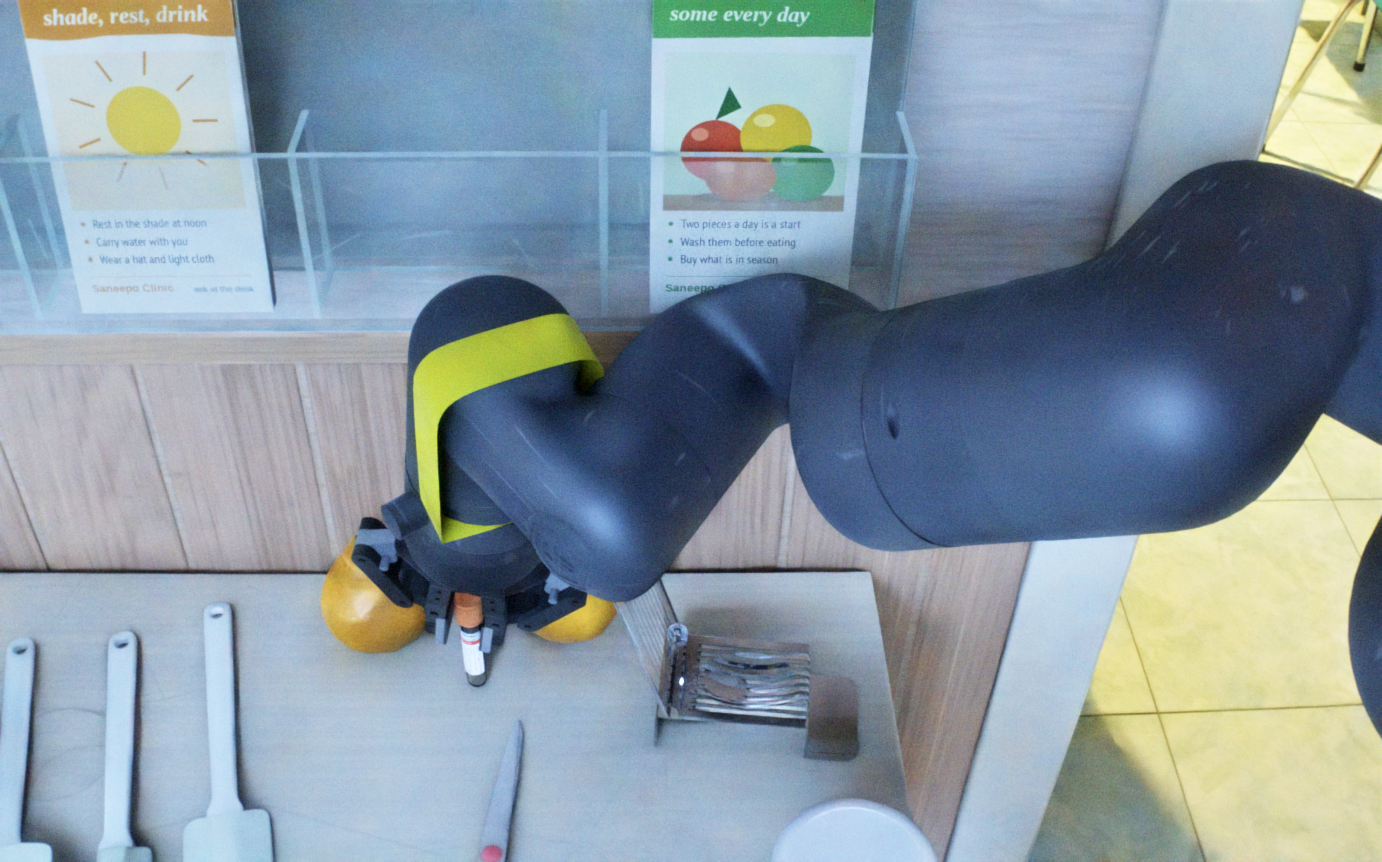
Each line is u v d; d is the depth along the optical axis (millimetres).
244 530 943
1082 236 822
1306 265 417
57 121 659
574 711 881
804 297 560
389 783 837
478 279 626
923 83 755
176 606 934
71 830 802
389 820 818
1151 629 1994
